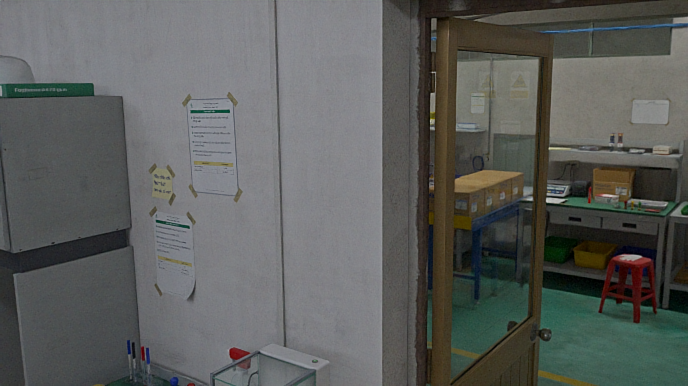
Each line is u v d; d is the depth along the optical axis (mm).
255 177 1887
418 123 1682
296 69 1731
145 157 2190
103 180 2183
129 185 2270
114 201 2227
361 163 1649
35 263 2021
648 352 4268
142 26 2094
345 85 1642
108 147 2187
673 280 5105
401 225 1721
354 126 1644
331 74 1663
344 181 1691
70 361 2147
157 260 2236
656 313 4963
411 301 1782
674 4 3471
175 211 2137
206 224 2052
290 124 1774
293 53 1729
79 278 2144
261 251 1919
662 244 5002
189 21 1955
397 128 1655
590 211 5296
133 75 2161
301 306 1854
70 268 2114
